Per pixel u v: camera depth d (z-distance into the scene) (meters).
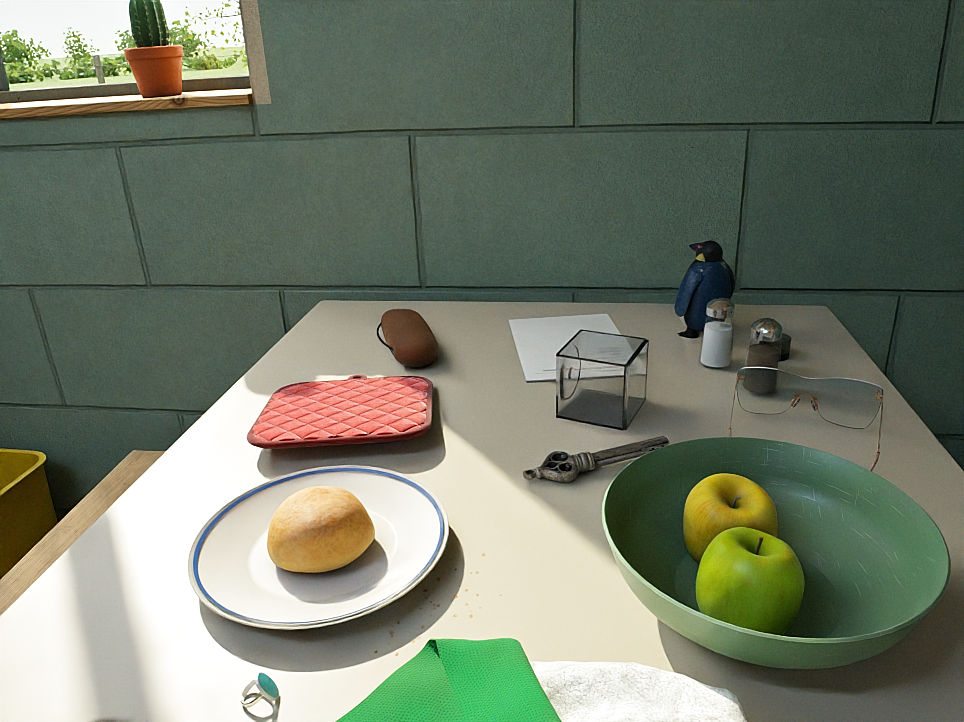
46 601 0.551
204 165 1.161
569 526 0.617
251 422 0.812
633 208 1.094
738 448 0.602
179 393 1.351
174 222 1.209
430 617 0.525
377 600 0.521
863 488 0.549
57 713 0.453
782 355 0.901
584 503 0.647
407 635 0.509
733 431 0.751
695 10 0.972
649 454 0.585
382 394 0.825
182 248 1.227
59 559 0.598
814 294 1.108
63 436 1.436
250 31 1.065
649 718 0.395
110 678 0.480
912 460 0.685
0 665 0.491
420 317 1.004
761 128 1.022
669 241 1.107
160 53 1.109
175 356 1.319
